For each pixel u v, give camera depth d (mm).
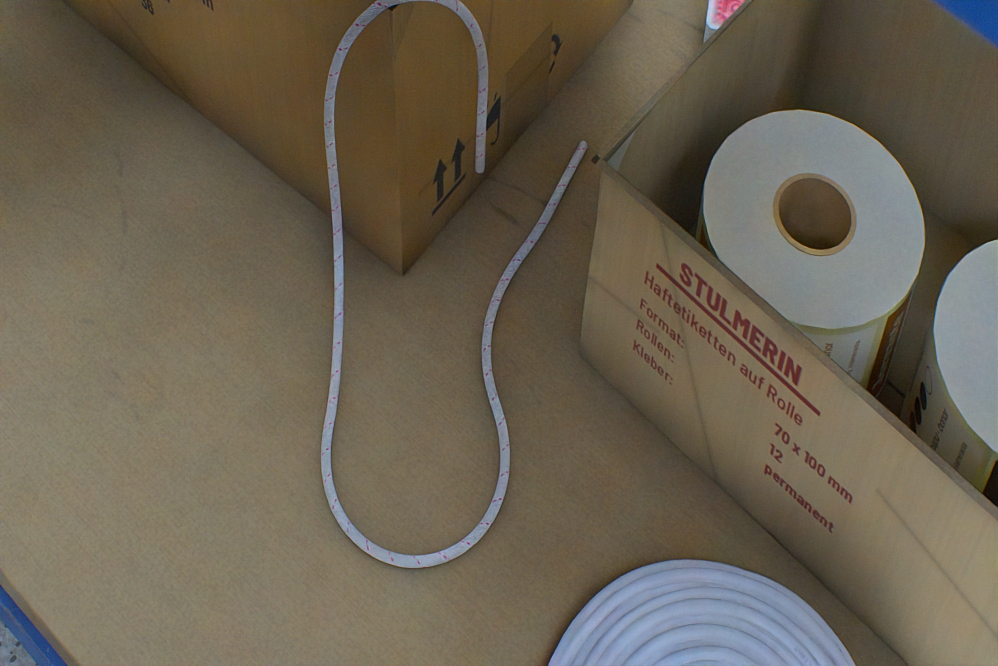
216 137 905
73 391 814
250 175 891
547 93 911
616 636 683
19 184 887
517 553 768
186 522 775
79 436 799
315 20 770
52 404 809
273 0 785
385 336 834
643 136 752
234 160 896
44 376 818
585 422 807
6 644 980
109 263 857
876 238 766
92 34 949
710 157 839
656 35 951
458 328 837
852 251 761
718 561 766
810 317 740
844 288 750
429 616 750
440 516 778
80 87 926
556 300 847
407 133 786
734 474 769
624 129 735
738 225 769
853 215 773
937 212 875
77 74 932
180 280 852
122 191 884
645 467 794
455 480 789
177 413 808
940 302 746
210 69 872
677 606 689
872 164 791
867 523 702
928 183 869
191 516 776
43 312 840
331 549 768
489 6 799
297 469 791
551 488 787
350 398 814
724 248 761
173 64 901
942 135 842
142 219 874
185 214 876
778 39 837
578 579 761
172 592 754
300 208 878
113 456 794
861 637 745
